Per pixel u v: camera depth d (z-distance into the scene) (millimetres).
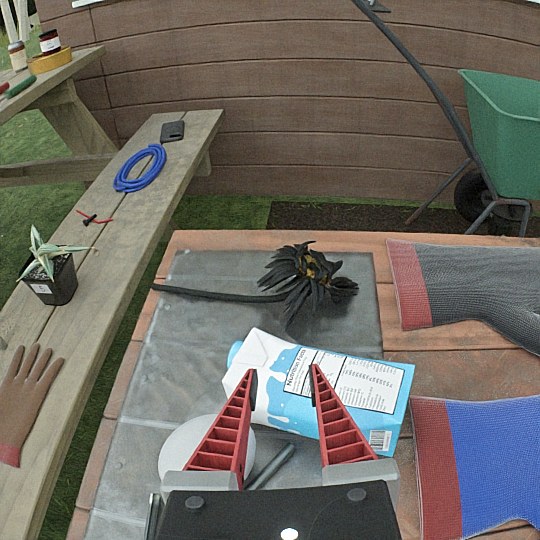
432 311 410
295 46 1350
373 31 1263
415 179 1641
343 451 151
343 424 171
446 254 469
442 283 435
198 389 376
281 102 1510
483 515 251
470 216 1549
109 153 1373
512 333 374
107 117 1636
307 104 1501
